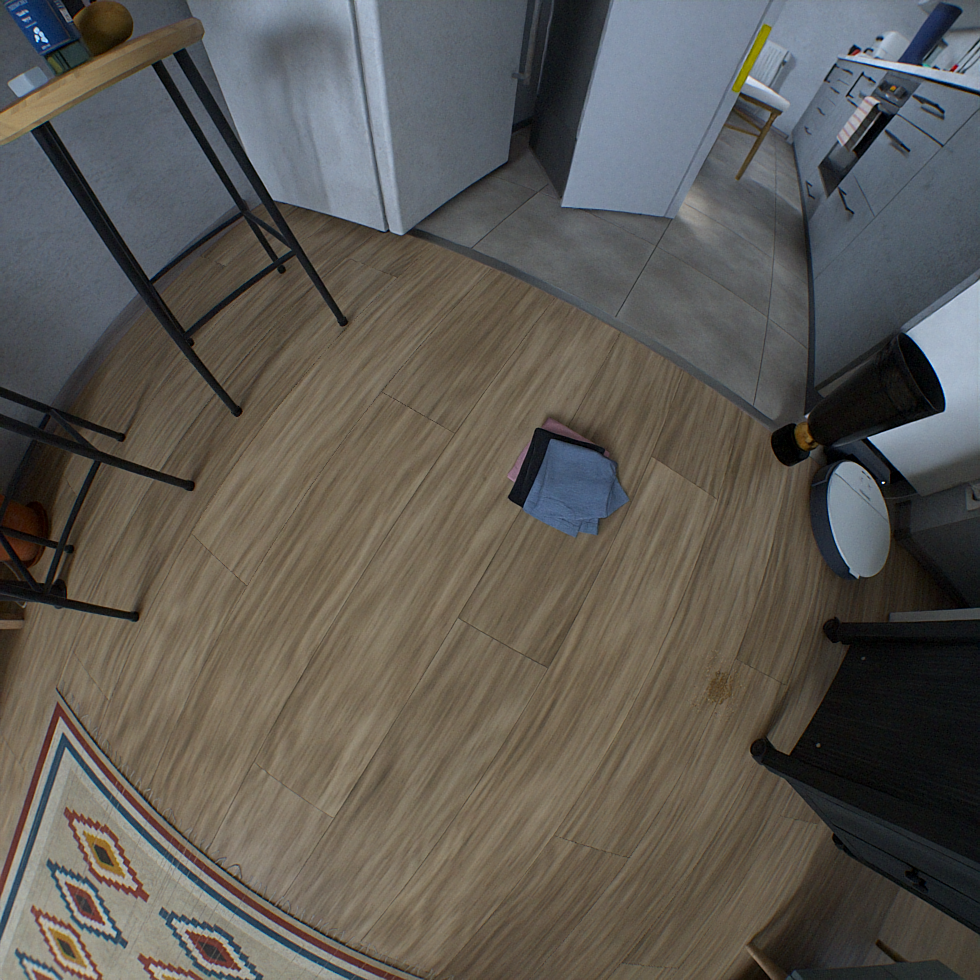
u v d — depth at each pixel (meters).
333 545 0.633
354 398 0.721
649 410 0.781
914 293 0.435
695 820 0.527
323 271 0.821
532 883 0.471
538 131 0.948
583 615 0.641
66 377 0.596
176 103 0.283
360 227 0.883
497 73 0.628
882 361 0.442
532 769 0.549
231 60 0.403
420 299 0.812
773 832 0.513
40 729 0.388
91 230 0.468
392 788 0.515
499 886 0.465
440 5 0.359
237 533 0.616
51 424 0.594
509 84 0.696
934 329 0.411
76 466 0.597
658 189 0.905
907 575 0.742
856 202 0.716
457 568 0.645
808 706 0.612
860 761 0.352
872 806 0.266
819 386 0.735
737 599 0.675
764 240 1.115
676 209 0.985
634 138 0.729
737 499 0.742
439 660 0.595
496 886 0.465
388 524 0.655
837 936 0.381
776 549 0.717
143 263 0.666
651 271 0.931
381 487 0.673
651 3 0.363
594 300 0.864
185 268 0.803
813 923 0.407
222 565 0.595
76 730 0.415
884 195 0.564
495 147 0.878
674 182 0.876
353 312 0.786
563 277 0.879
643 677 0.615
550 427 0.728
